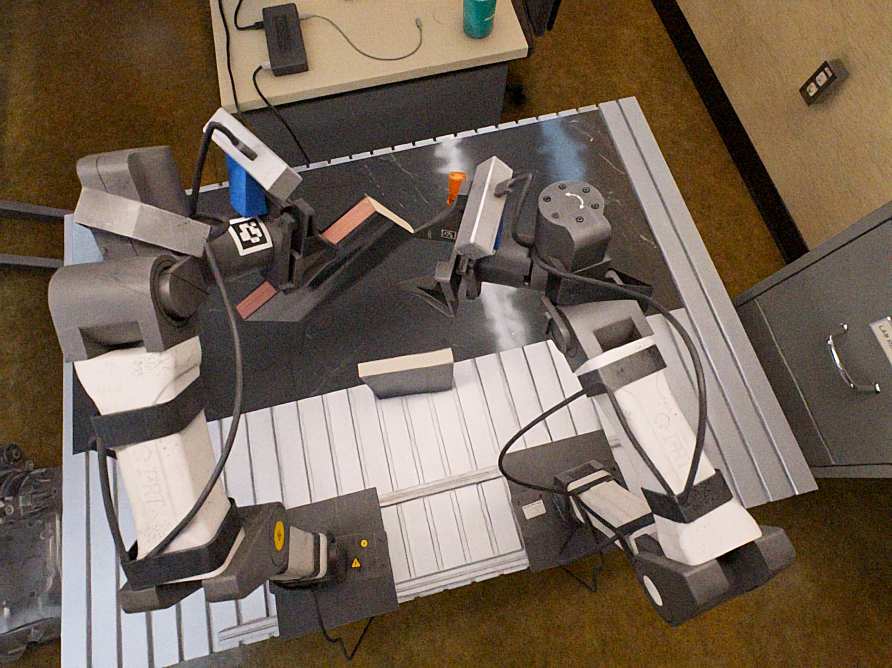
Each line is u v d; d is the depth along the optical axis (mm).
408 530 810
